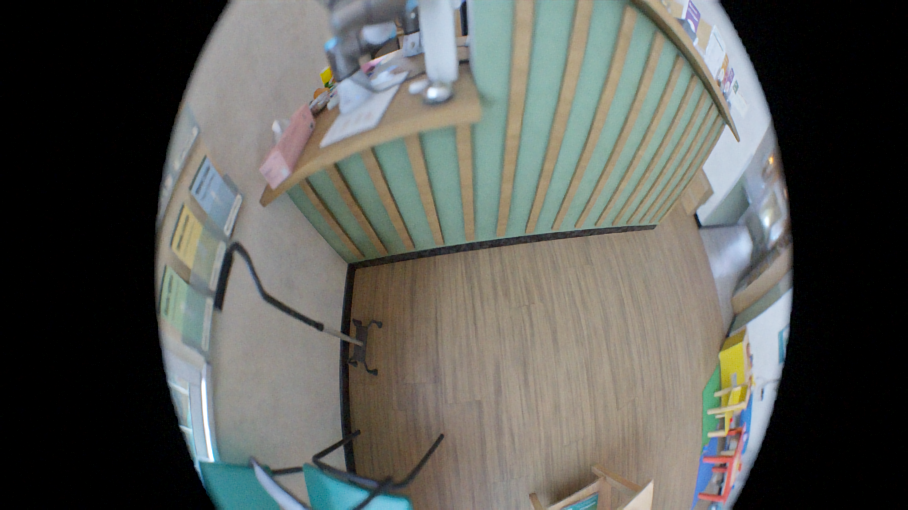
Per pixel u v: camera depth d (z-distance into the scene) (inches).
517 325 36.28
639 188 27.84
